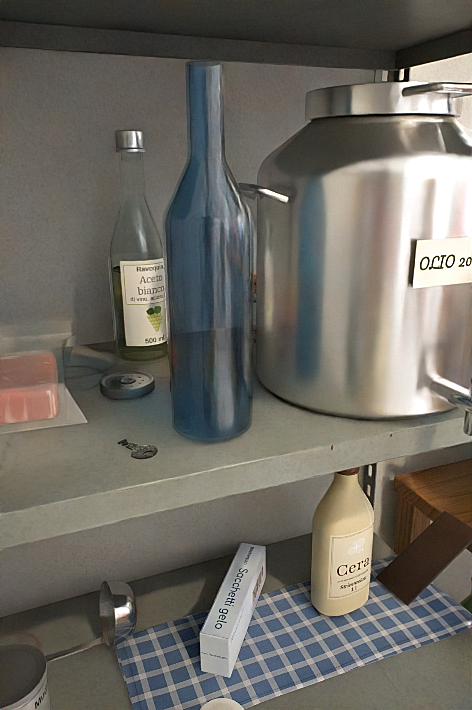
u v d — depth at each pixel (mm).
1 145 684
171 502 452
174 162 765
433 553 896
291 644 793
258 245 582
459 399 495
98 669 760
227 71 757
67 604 870
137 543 920
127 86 717
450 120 511
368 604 863
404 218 474
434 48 749
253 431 521
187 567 946
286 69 785
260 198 559
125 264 653
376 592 886
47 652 787
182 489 453
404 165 464
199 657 773
